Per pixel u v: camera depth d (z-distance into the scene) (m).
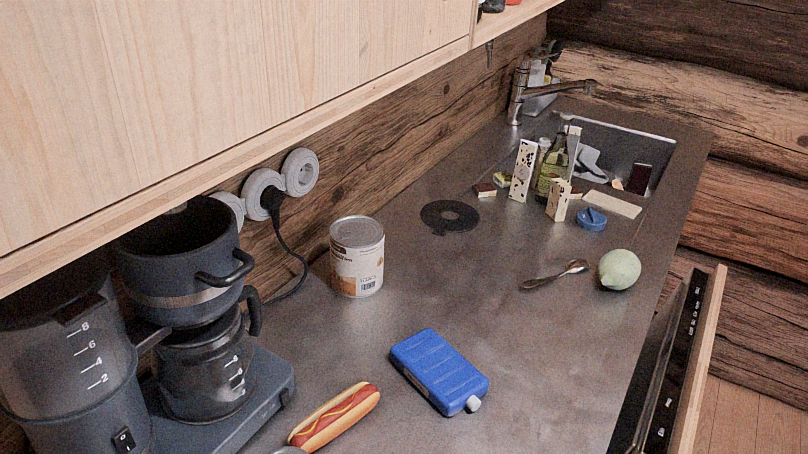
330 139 1.033
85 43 0.282
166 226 0.691
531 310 1.026
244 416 0.752
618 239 1.242
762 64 1.627
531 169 1.304
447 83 1.386
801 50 1.548
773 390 2.042
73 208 0.306
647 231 1.268
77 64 0.282
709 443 1.891
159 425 0.733
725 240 1.890
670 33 1.703
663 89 1.801
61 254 0.309
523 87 1.646
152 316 0.627
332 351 0.918
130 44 0.303
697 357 1.037
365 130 1.126
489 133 1.666
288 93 0.427
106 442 0.582
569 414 0.839
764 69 1.640
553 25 1.894
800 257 1.792
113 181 0.322
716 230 1.892
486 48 1.301
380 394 0.851
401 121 1.242
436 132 1.419
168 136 0.345
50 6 0.262
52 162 0.288
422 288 1.062
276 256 1.011
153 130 0.334
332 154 1.053
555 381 0.890
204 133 0.369
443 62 0.640
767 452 1.873
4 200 0.273
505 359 0.923
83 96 0.290
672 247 1.220
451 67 1.378
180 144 0.354
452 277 1.094
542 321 1.004
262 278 1.000
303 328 0.958
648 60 1.824
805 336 1.894
